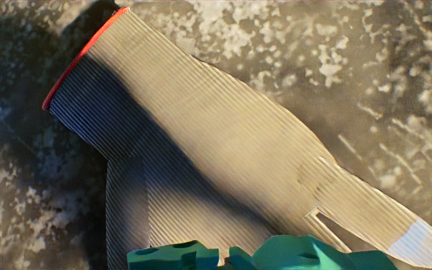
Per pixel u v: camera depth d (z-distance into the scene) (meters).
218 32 0.306
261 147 0.268
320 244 0.150
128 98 0.302
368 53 0.275
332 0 0.286
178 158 0.281
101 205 0.312
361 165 0.266
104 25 0.313
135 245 0.279
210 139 0.277
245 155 0.269
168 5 0.320
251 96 0.278
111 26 0.313
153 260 0.143
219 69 0.302
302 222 0.254
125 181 0.289
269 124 0.270
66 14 0.345
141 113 0.298
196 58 0.308
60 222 0.320
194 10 0.314
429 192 0.253
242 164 0.269
